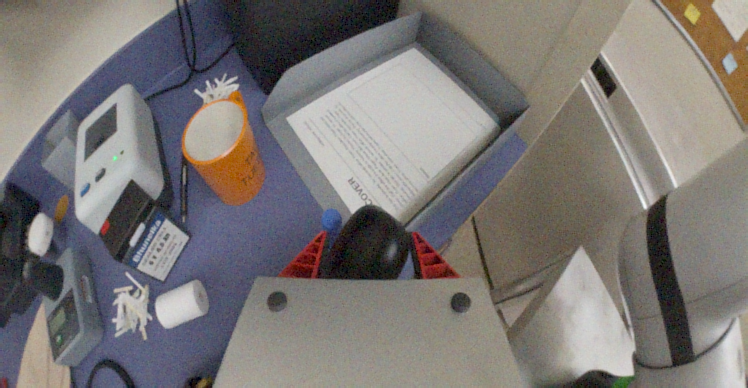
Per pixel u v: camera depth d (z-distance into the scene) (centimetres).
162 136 35.7
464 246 130.3
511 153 39.7
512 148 40.2
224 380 5.1
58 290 19.8
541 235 83.2
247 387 5.0
